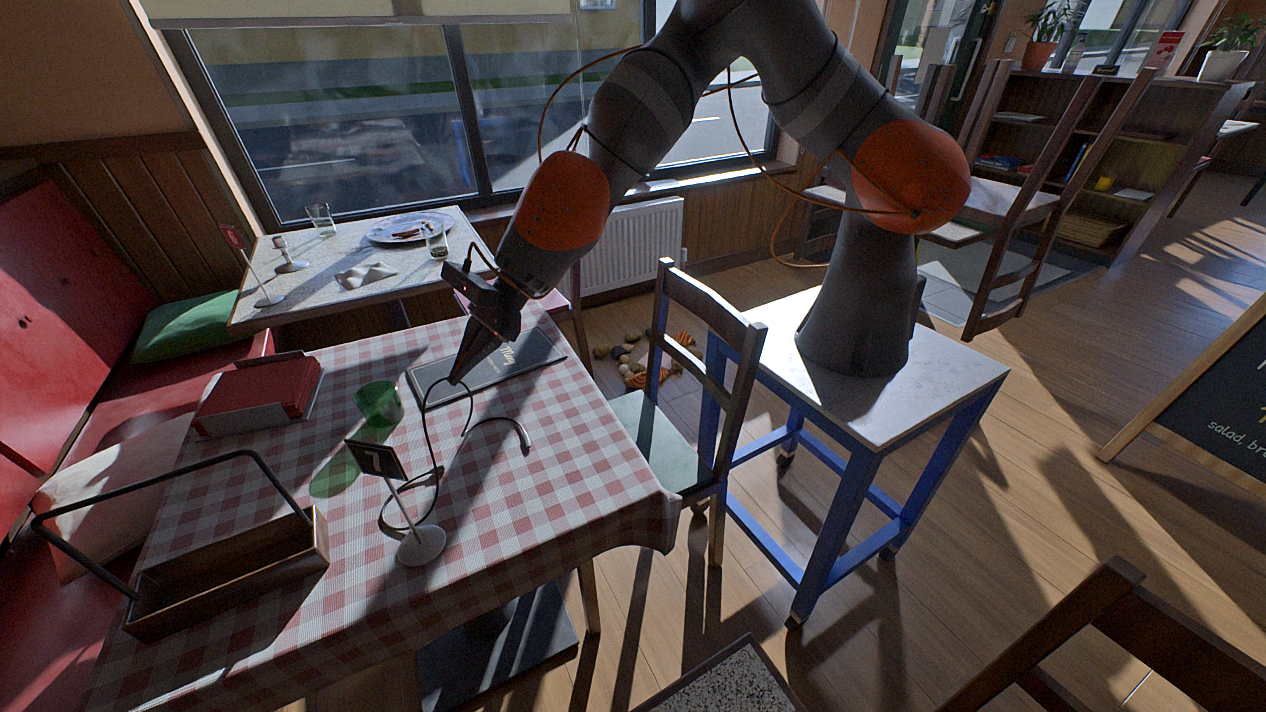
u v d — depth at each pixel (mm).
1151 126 2841
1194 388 1503
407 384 952
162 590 605
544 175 638
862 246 888
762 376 1006
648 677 1175
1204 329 2422
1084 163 1561
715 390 1070
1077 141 3088
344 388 945
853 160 736
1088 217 3201
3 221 1214
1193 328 2431
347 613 582
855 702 1127
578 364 996
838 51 683
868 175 735
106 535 917
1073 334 2401
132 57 1418
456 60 1929
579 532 676
